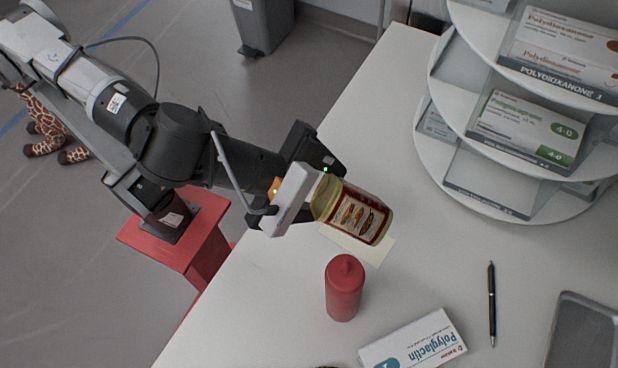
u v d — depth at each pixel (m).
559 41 0.446
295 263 0.699
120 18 2.506
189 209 0.804
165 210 0.711
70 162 1.945
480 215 0.727
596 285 0.653
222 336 0.645
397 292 0.666
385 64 0.924
